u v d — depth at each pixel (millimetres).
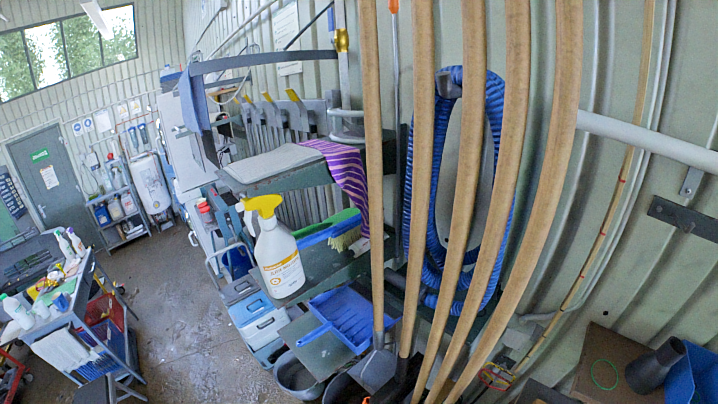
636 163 260
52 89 1483
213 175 1969
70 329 698
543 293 487
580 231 380
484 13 193
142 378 1103
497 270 382
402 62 549
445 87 301
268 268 481
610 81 252
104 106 2120
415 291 440
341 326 760
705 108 139
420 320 886
